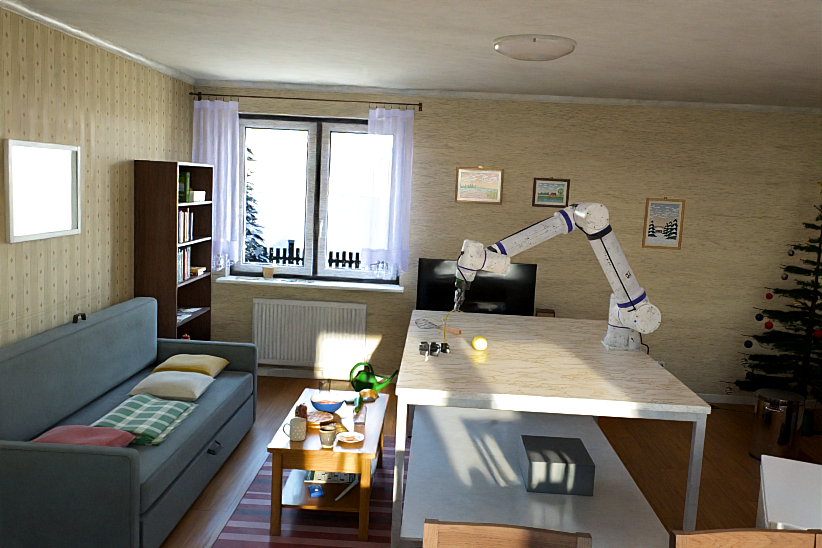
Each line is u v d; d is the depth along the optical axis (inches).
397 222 237.05
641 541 126.02
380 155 229.62
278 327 244.72
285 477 166.69
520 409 119.74
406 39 153.80
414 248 243.71
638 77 188.97
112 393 167.01
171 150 223.35
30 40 144.80
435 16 131.27
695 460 119.63
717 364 244.75
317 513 149.67
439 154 239.56
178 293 231.77
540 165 238.79
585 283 243.03
